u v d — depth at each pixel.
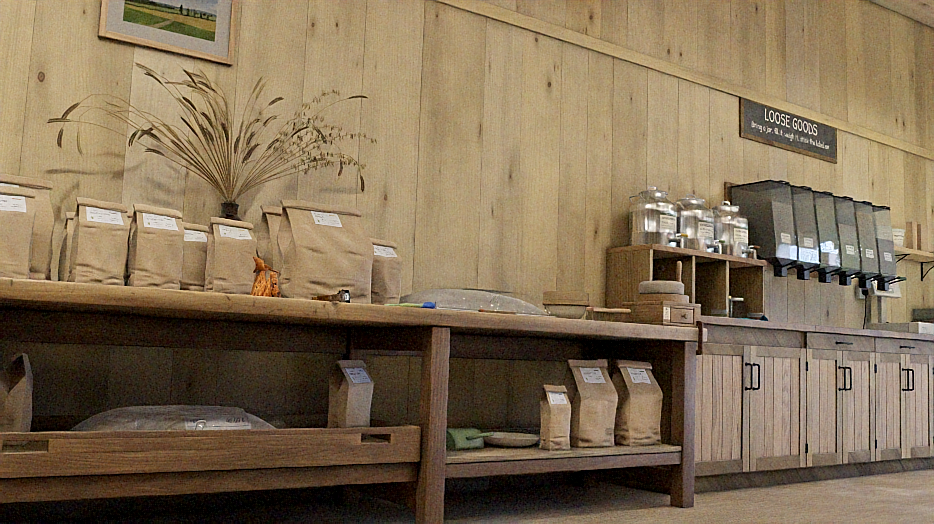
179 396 3.198
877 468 4.980
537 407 4.174
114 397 3.065
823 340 4.618
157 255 2.650
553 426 3.311
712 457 4.051
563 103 4.399
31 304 2.471
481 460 3.048
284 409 3.433
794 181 5.508
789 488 4.302
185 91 3.284
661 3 4.883
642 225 4.377
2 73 2.919
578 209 4.411
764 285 4.756
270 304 2.614
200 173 3.298
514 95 4.216
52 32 3.020
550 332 3.253
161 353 3.171
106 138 3.106
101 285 2.340
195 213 3.277
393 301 3.299
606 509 3.532
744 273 4.857
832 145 5.758
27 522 2.822
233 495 3.260
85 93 3.073
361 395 3.063
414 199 3.848
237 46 3.416
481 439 3.305
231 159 3.373
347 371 3.063
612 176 4.566
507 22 4.202
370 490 3.248
